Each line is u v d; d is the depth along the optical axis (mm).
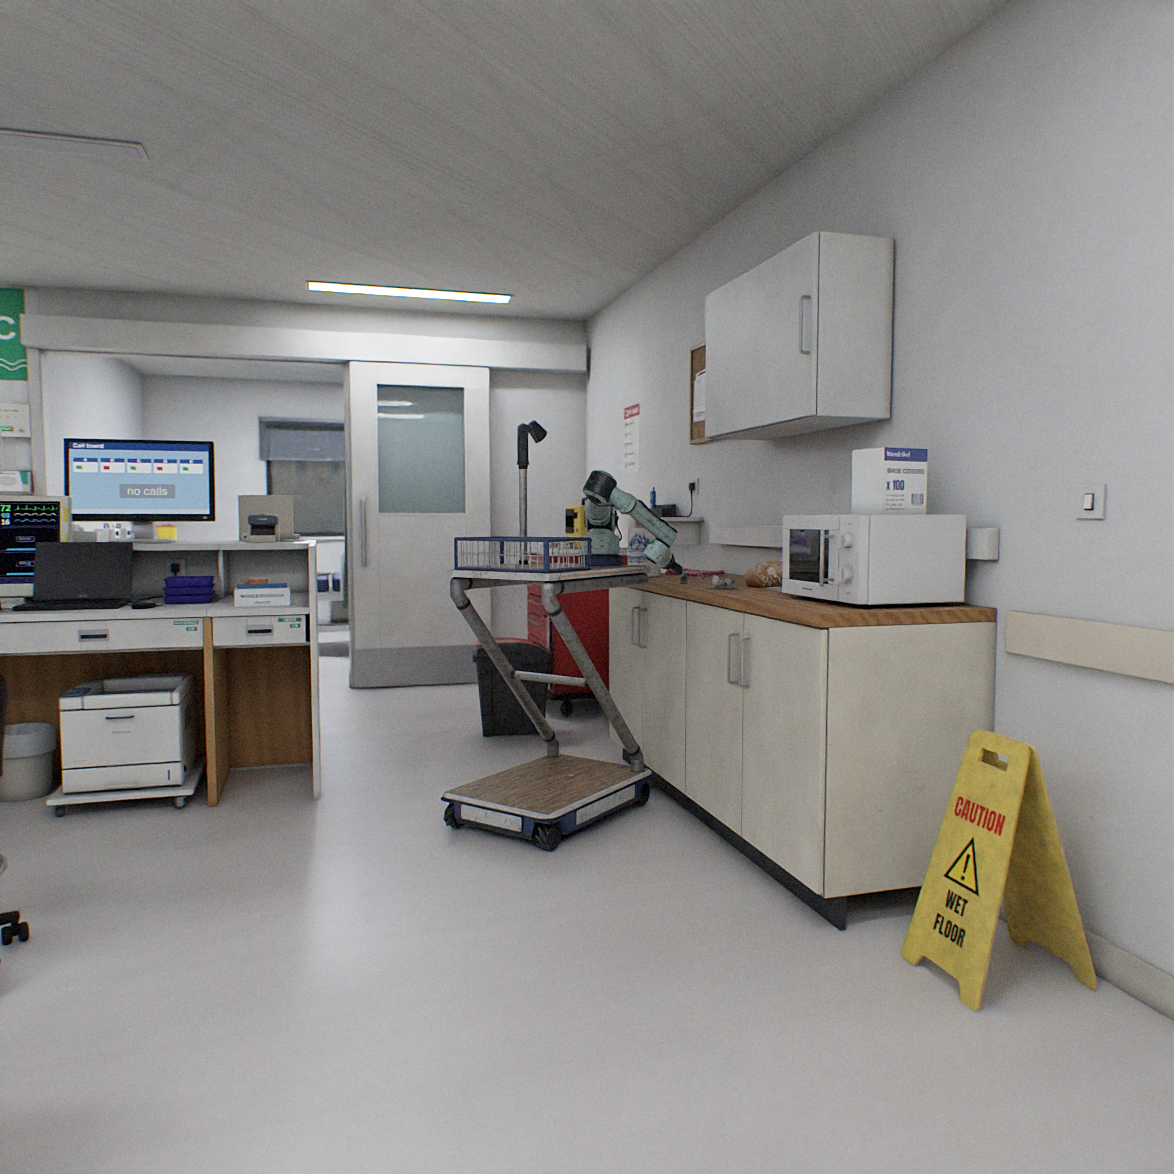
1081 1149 1704
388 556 6333
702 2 2597
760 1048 2030
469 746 4746
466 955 2465
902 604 2802
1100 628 2305
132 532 7893
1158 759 2181
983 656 2686
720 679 3193
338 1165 1662
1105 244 2298
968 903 2278
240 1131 1754
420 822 3551
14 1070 1949
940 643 2641
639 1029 2106
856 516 2640
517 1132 1752
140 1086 1894
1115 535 2286
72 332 5692
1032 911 2420
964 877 2311
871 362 3125
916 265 3023
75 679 4077
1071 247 2401
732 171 3854
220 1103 1839
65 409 6454
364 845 3299
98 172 3865
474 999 2238
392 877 3003
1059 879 2278
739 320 3588
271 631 3779
